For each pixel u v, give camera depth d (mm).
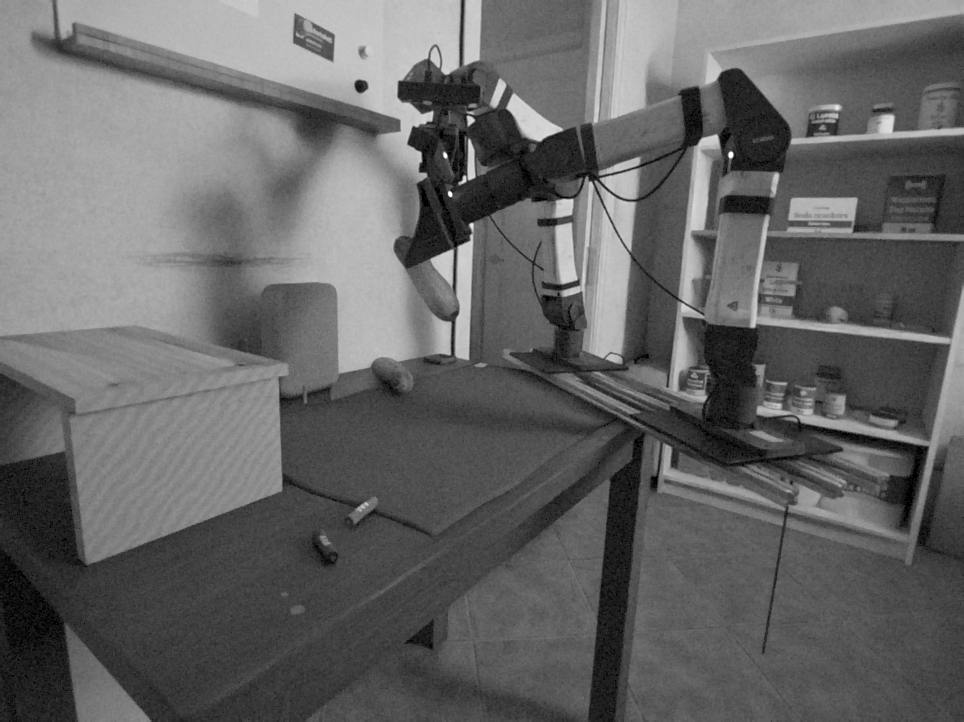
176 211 824
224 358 546
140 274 796
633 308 2510
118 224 763
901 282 2078
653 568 1793
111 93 733
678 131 685
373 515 530
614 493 1027
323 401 902
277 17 901
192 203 842
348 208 1091
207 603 391
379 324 1207
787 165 2245
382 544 479
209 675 326
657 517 2145
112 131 741
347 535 492
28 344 573
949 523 1929
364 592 412
